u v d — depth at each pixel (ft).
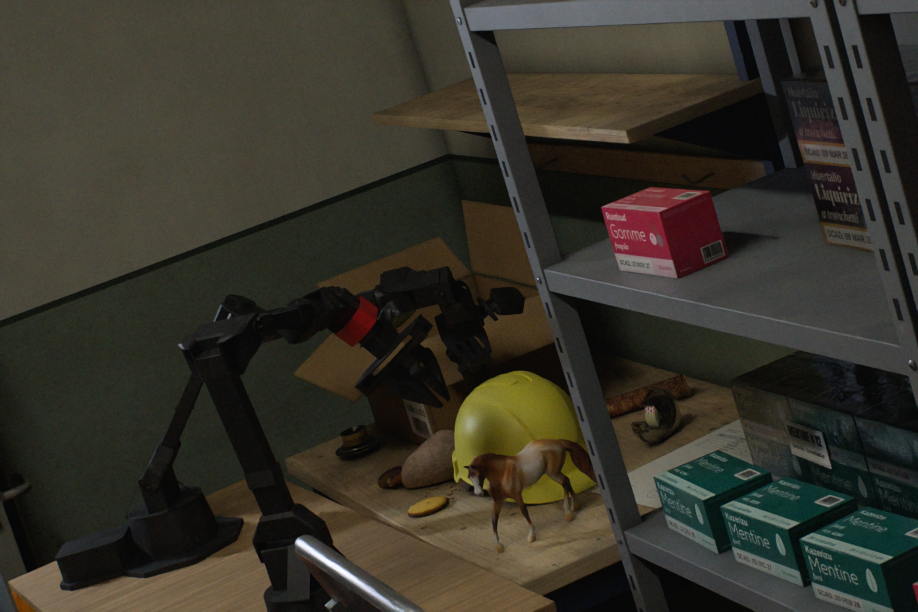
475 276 13.681
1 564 12.749
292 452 14.829
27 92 13.994
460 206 15.103
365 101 14.794
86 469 14.341
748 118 10.485
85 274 14.225
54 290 14.164
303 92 14.635
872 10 6.568
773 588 8.899
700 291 8.578
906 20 9.285
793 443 9.637
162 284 14.410
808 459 9.559
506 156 9.696
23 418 14.167
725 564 9.300
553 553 10.462
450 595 9.991
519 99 12.195
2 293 14.049
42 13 13.985
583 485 11.222
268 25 14.511
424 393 10.727
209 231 14.491
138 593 11.442
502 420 11.293
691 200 8.881
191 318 14.499
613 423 12.159
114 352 14.337
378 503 12.067
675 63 11.386
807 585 8.823
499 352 12.227
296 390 14.800
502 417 11.299
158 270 14.393
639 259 9.123
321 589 9.751
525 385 11.399
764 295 8.232
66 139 14.106
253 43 14.485
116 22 14.155
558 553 10.441
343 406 14.929
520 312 11.663
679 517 9.733
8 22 13.915
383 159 14.875
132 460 14.443
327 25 14.654
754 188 10.074
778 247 8.874
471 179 14.794
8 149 13.983
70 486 14.314
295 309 10.153
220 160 14.475
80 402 14.288
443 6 14.123
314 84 14.657
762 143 10.523
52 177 14.096
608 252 9.726
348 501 12.417
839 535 8.539
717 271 8.800
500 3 9.247
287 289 14.716
